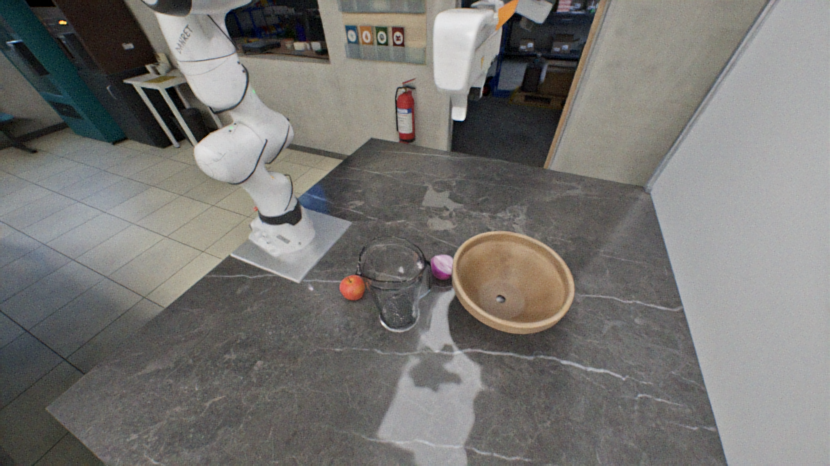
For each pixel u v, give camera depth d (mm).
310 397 585
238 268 845
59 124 3904
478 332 680
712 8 1371
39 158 3313
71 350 1573
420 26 1924
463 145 3273
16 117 3556
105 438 538
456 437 529
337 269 834
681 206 848
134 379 618
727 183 685
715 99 828
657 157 1892
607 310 715
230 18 5600
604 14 1591
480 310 582
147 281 1922
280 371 624
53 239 2258
